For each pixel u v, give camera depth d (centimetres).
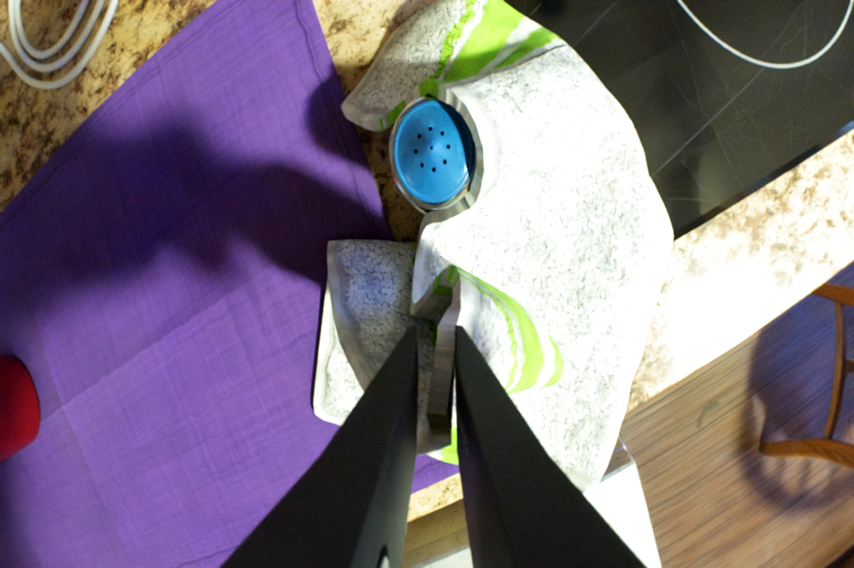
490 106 14.7
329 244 21.3
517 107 15.1
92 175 24.0
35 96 23.9
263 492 25.2
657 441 116.7
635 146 18.9
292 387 24.3
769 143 20.7
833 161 20.9
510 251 20.3
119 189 23.9
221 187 23.5
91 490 26.4
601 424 21.7
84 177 24.1
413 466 9.1
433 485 24.5
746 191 21.2
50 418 26.1
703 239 22.0
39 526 27.6
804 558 117.5
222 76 22.8
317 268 23.5
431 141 14.7
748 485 116.2
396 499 7.6
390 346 18.1
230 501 25.5
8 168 24.6
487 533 6.5
